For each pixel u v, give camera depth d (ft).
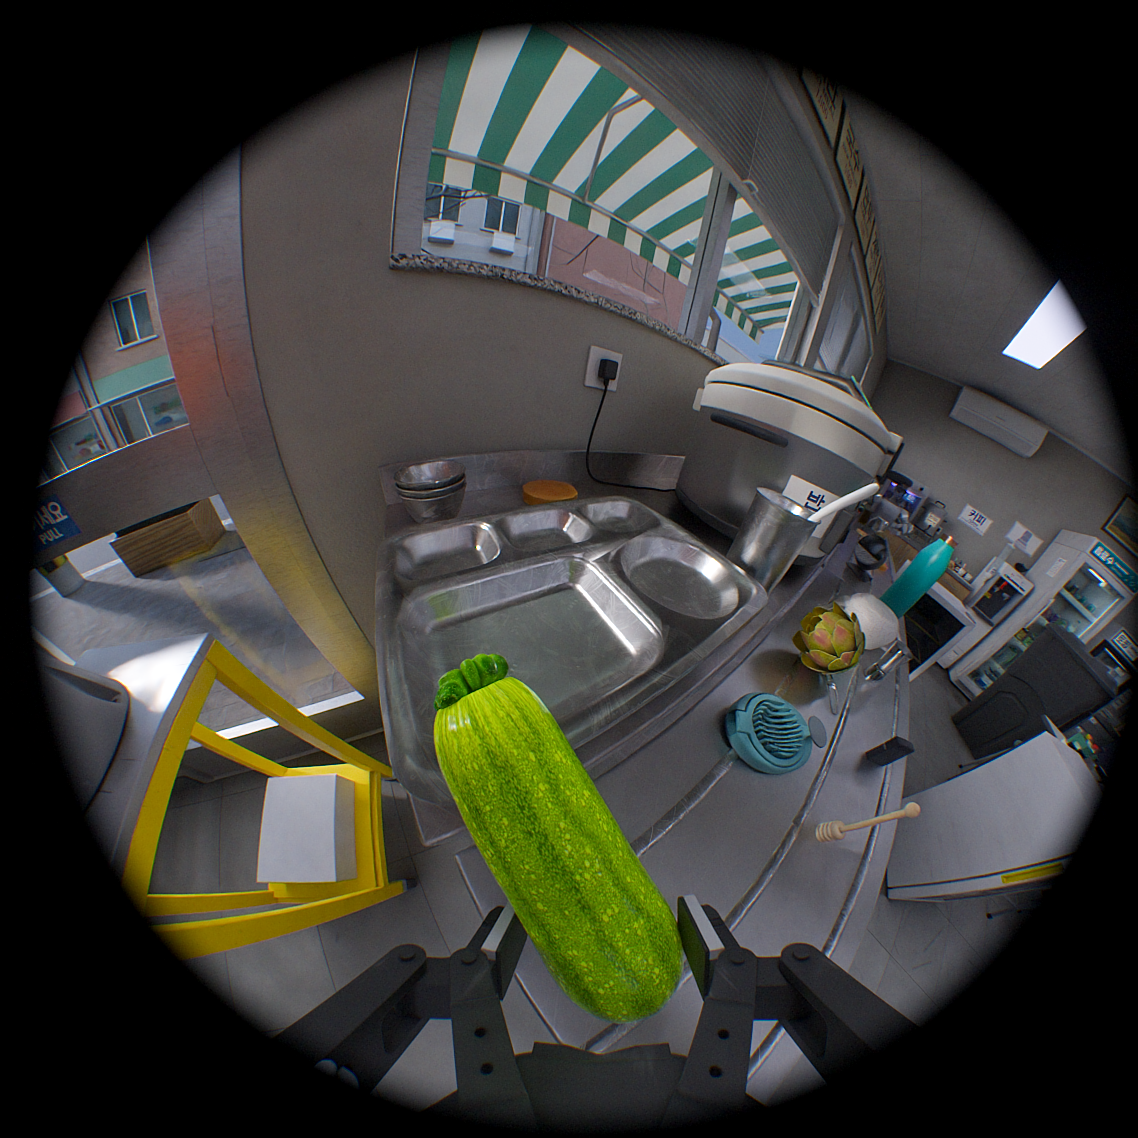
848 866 0.398
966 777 1.202
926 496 4.986
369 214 0.411
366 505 1.316
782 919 0.325
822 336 2.522
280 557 1.121
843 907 0.303
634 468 2.265
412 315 0.849
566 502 1.320
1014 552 3.070
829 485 1.078
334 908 0.606
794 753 0.699
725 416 1.175
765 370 1.013
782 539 0.947
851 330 2.927
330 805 1.248
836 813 0.546
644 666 0.675
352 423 1.012
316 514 1.141
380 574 0.725
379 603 0.638
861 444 0.897
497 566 0.846
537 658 0.718
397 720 0.424
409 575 0.833
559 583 0.958
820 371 1.617
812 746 0.759
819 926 0.282
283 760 1.853
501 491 1.651
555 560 0.934
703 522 1.802
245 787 1.393
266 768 1.229
